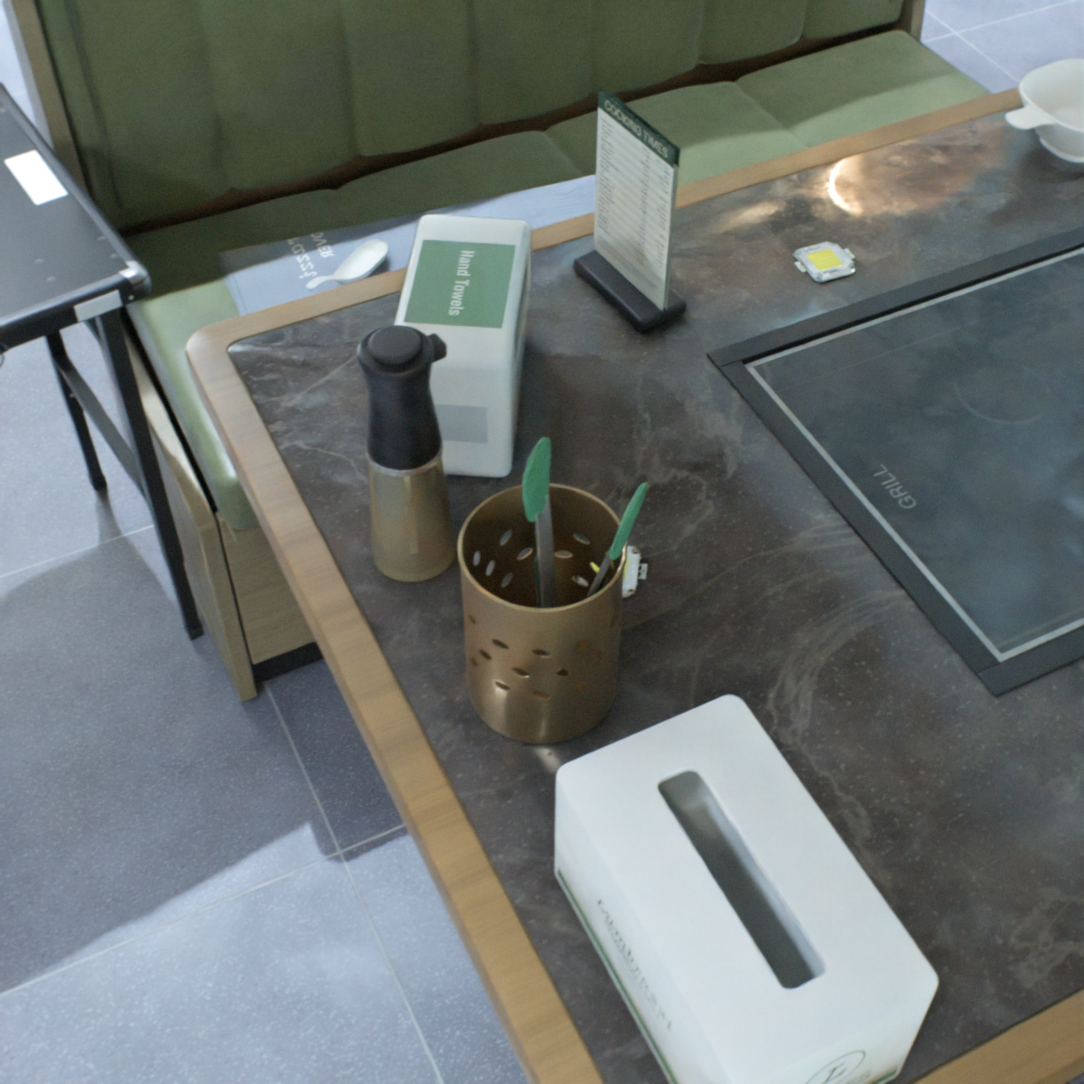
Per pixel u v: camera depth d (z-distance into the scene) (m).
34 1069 1.546
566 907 0.853
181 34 1.687
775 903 0.851
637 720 0.941
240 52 1.729
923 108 2.005
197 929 1.654
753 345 1.185
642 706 0.949
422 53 1.831
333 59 1.792
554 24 1.897
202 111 1.755
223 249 1.787
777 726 0.939
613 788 0.785
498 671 0.882
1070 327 1.210
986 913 0.853
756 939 0.836
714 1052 0.690
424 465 0.945
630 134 1.128
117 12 1.638
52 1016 1.585
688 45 2.032
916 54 2.110
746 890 0.856
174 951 1.636
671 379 1.160
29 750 1.812
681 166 1.903
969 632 0.989
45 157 1.620
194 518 1.622
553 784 0.908
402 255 1.769
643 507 1.067
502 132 2.073
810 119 1.998
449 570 1.024
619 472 1.090
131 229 1.905
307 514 1.058
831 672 0.968
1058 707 0.951
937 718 0.945
